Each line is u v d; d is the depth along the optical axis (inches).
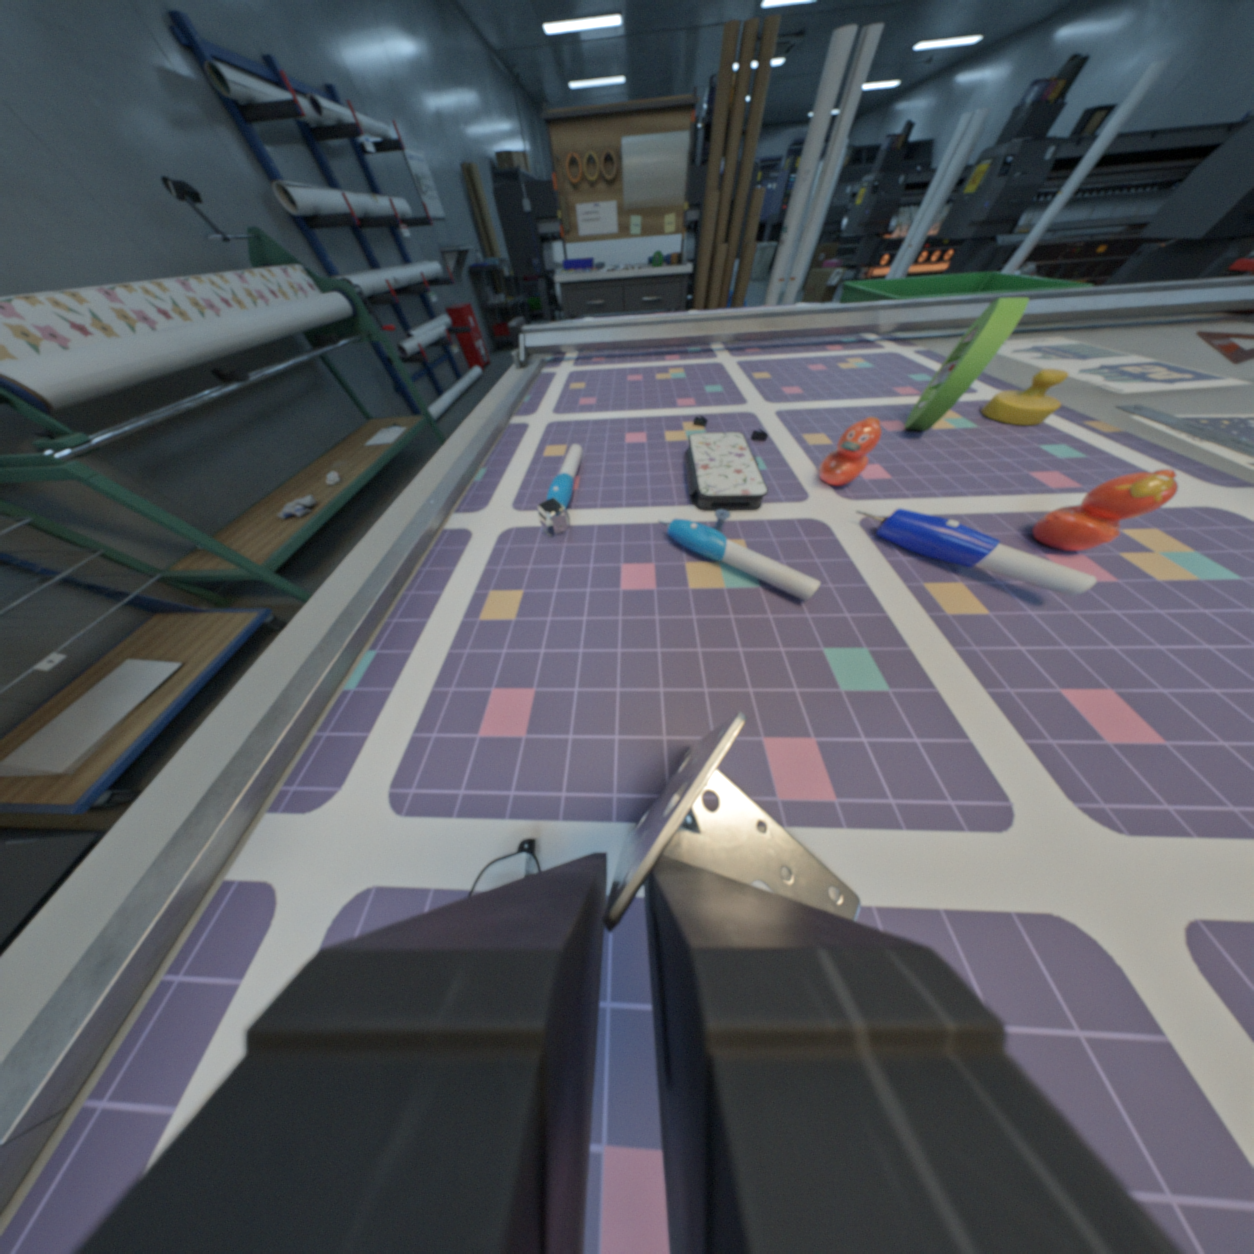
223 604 56.32
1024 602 8.40
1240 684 6.75
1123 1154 3.54
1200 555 9.12
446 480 13.38
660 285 74.94
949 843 5.34
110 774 34.20
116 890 5.54
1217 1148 3.54
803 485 12.58
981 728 6.47
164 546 51.48
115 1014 4.49
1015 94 205.42
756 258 290.09
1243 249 98.13
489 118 171.42
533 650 8.27
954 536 8.67
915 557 9.69
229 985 4.74
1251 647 7.26
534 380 23.67
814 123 61.41
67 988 4.45
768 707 6.98
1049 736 6.30
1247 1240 3.22
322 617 9.43
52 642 41.51
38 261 40.86
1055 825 5.41
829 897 4.91
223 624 47.22
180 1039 4.43
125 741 36.33
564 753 6.59
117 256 47.13
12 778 34.33
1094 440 13.59
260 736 6.65
